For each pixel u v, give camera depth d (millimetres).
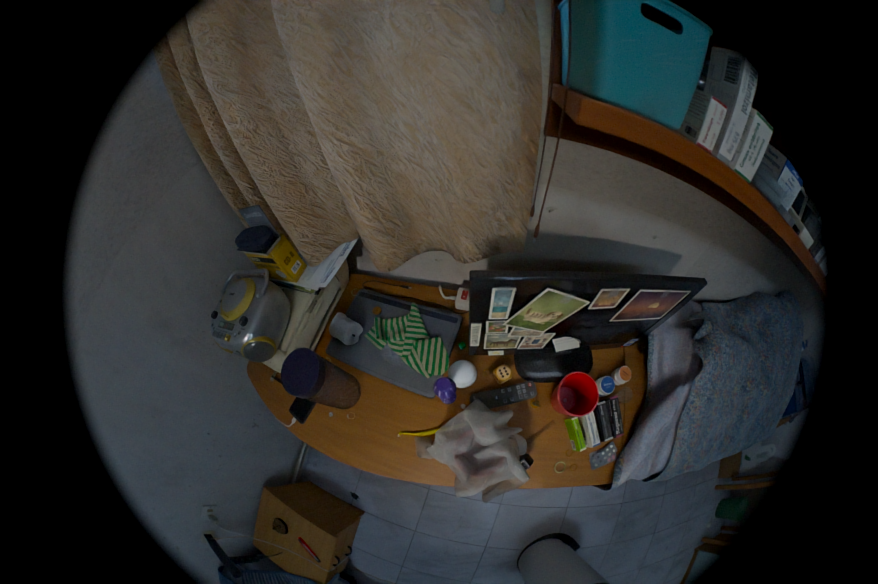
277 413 514
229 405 551
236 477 484
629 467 317
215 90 130
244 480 521
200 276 443
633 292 283
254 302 425
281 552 365
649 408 397
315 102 193
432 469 433
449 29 132
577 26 84
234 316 398
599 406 427
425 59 173
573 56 123
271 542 390
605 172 322
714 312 352
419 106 241
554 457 415
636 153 249
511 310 349
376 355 589
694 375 310
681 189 259
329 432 490
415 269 769
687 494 481
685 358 363
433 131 269
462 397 533
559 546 536
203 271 453
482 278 284
